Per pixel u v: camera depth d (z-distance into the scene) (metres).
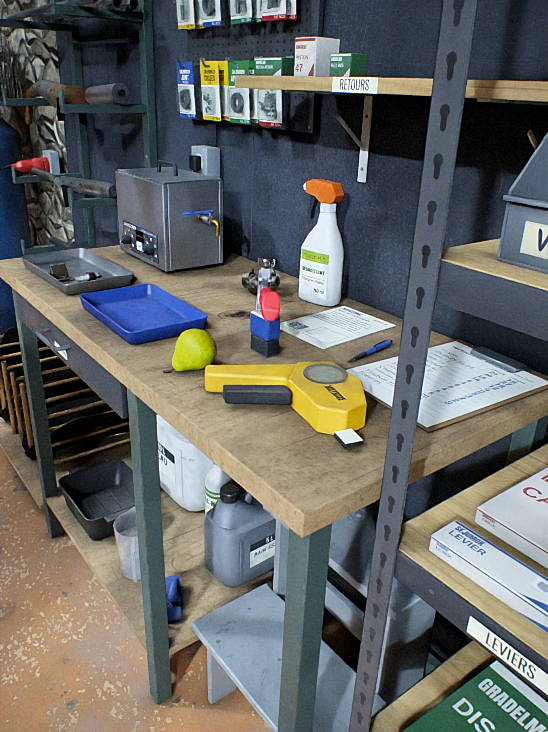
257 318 1.078
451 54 0.502
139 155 2.105
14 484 2.205
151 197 1.490
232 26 1.517
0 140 2.637
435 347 1.152
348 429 0.840
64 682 1.481
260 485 0.753
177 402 0.924
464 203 1.124
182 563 1.650
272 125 1.403
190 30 1.666
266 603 1.415
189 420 0.876
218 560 1.560
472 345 1.171
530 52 0.962
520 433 1.069
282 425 0.872
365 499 0.759
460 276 0.549
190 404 0.919
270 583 1.595
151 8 1.825
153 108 1.938
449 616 0.658
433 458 0.825
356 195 1.336
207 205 1.525
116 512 1.699
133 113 2.072
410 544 0.711
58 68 2.510
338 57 0.984
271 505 0.743
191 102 1.645
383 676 1.196
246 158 1.622
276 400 0.903
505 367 1.070
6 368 2.319
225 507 1.520
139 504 1.210
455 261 0.557
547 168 0.558
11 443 2.370
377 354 1.121
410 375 0.621
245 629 1.344
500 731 0.860
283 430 0.860
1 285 2.831
